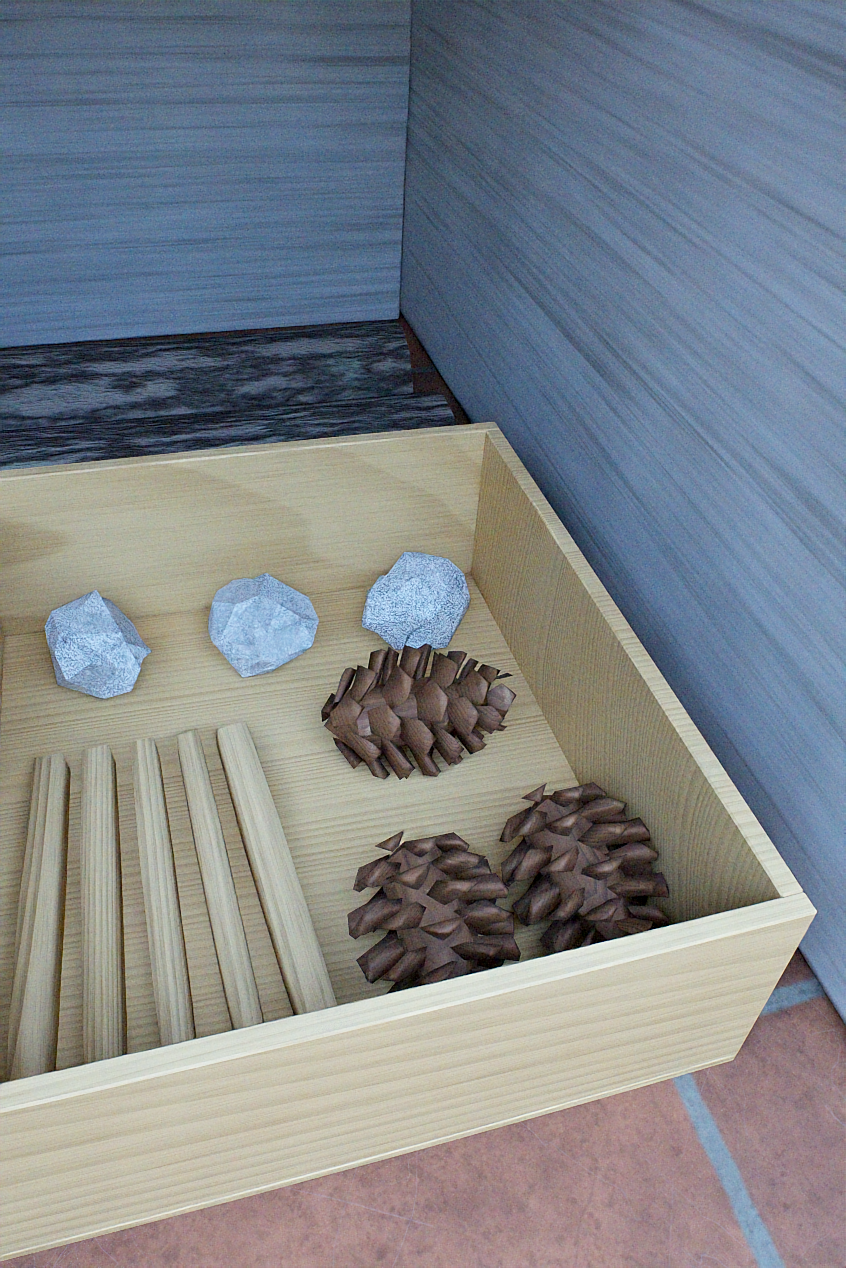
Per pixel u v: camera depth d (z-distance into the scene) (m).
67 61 0.726
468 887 0.394
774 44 0.372
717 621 0.475
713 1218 0.367
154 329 0.877
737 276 0.418
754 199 0.399
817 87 0.354
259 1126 0.327
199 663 0.566
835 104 0.346
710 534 0.470
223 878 0.442
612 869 0.406
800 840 0.434
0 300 0.823
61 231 0.802
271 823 0.466
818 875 0.425
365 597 0.619
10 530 0.530
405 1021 0.308
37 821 0.460
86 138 0.763
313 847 0.476
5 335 0.843
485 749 0.530
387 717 0.474
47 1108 0.282
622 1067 0.383
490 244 0.687
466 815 0.496
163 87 0.756
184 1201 0.350
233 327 0.897
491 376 0.724
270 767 0.512
